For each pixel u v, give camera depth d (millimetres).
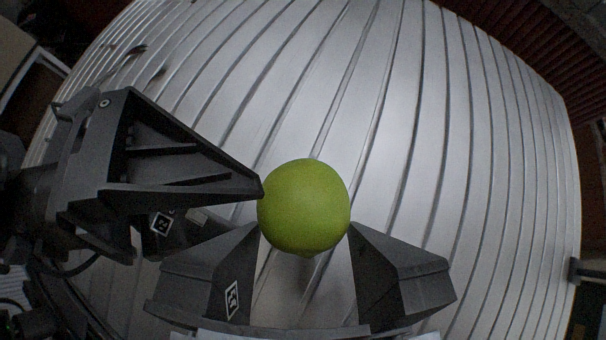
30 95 1459
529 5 215
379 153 240
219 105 259
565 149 241
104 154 55
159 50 307
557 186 223
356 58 289
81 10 777
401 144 242
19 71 347
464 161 236
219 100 261
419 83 279
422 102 257
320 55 276
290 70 269
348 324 196
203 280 63
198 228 149
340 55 276
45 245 53
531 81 290
